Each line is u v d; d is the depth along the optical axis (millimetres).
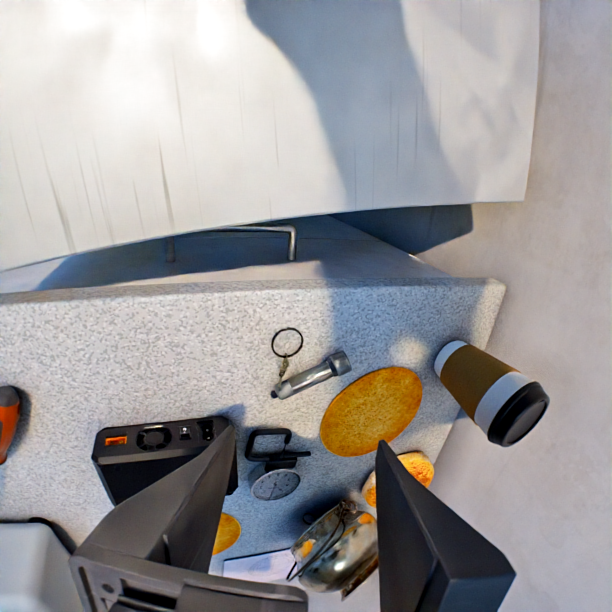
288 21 140
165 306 203
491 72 187
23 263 148
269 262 334
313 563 296
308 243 427
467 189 225
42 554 210
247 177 173
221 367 237
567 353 257
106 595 60
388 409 322
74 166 139
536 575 263
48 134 127
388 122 184
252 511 334
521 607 272
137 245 352
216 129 156
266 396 264
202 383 238
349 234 515
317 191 190
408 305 273
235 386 249
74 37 111
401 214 491
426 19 159
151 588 61
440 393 349
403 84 175
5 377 180
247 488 312
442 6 157
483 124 204
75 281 243
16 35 100
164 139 149
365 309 258
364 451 343
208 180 167
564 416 258
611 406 215
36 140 126
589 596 203
